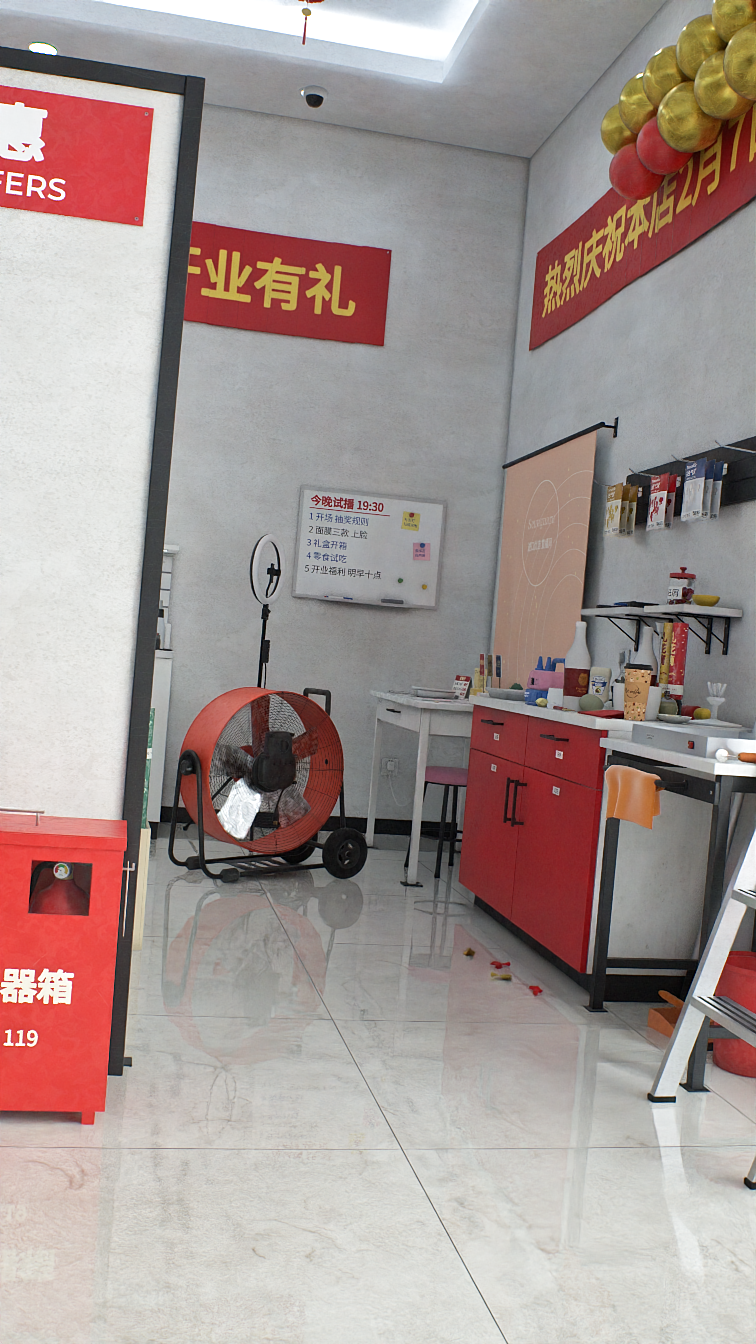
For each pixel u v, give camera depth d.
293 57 5.490
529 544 5.692
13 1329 1.580
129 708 2.545
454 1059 2.850
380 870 5.277
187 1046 2.781
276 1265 1.818
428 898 4.750
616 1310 1.763
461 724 5.027
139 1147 2.202
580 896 3.482
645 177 4.457
